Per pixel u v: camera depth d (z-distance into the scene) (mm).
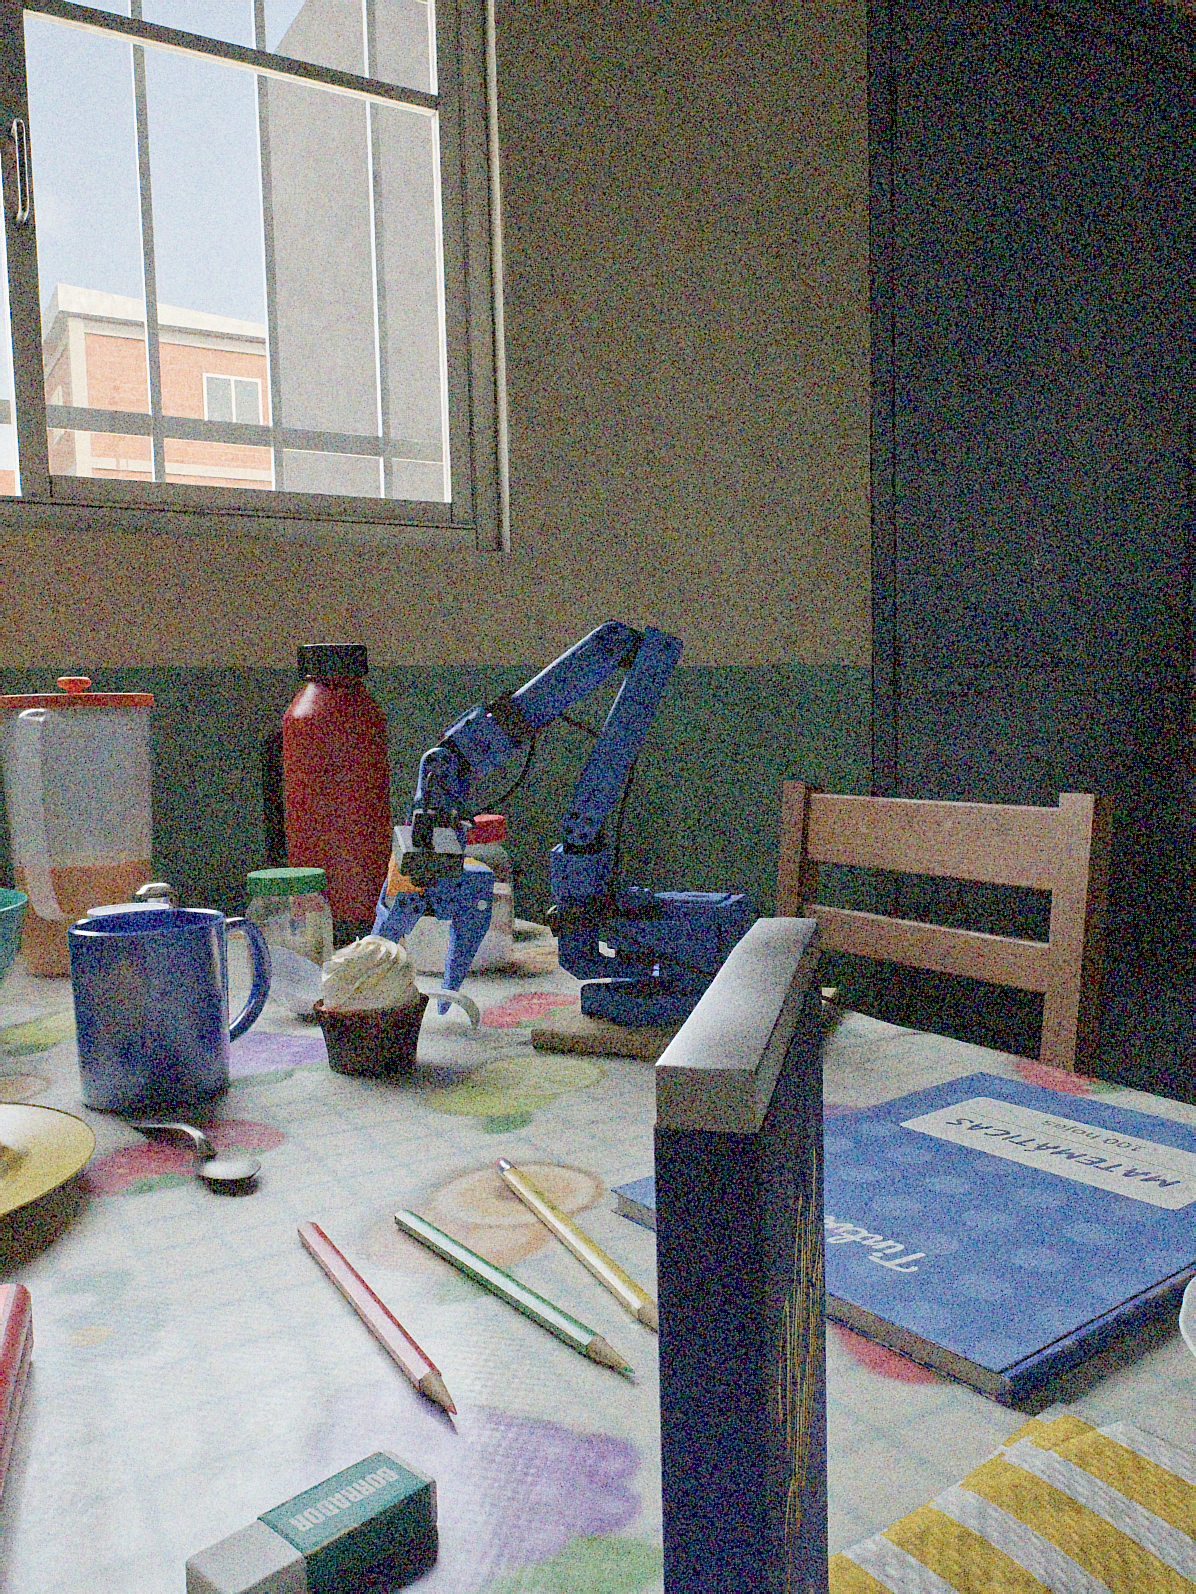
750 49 1571
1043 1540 286
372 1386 374
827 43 1634
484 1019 823
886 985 1775
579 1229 471
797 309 1630
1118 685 2008
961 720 1842
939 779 1825
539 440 1443
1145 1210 465
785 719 1657
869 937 1267
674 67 1513
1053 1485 306
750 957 155
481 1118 621
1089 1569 278
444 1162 561
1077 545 1945
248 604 1280
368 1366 386
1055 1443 328
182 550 1244
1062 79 1877
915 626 1784
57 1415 363
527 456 1436
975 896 1867
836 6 1639
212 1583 273
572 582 1478
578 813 779
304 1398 368
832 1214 469
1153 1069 2116
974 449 1817
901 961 1230
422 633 1381
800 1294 147
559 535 1465
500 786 1442
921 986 1828
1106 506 1976
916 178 1740
